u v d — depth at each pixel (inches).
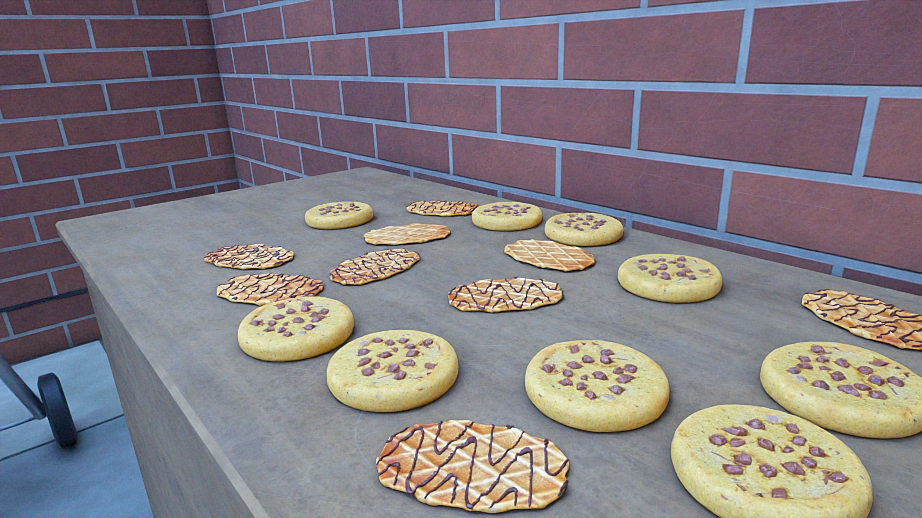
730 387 13.79
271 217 29.82
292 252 23.92
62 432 43.20
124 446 45.28
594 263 21.86
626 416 12.18
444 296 19.49
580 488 10.86
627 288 19.16
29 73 53.49
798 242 21.76
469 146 34.81
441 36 34.23
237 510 14.97
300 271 22.25
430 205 30.27
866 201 19.73
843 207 20.31
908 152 18.50
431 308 18.63
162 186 63.14
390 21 37.67
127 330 18.32
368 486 11.12
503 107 31.80
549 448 11.66
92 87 56.85
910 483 10.66
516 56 30.13
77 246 26.37
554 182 30.34
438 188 34.56
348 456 11.96
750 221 22.95
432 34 34.80
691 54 23.06
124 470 42.63
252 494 11.05
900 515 9.97
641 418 12.28
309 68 47.75
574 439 12.20
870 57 18.63
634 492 10.71
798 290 18.86
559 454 11.48
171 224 29.28
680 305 18.14
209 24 62.17
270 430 12.89
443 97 35.51
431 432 12.31
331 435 12.64
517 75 30.42
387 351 14.77
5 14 51.42
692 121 23.73
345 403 13.57
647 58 24.54
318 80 47.10
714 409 12.05
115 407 50.39
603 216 25.67
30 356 59.12
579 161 28.72
